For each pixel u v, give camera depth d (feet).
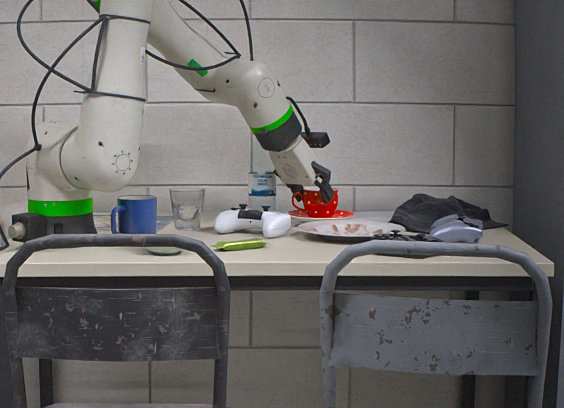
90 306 7.128
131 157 8.311
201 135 10.397
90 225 8.949
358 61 10.165
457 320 6.678
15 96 10.438
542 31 9.118
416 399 10.747
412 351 6.782
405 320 6.762
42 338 7.243
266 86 9.017
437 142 10.258
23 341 7.276
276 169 9.590
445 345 6.720
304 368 10.761
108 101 8.202
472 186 10.324
